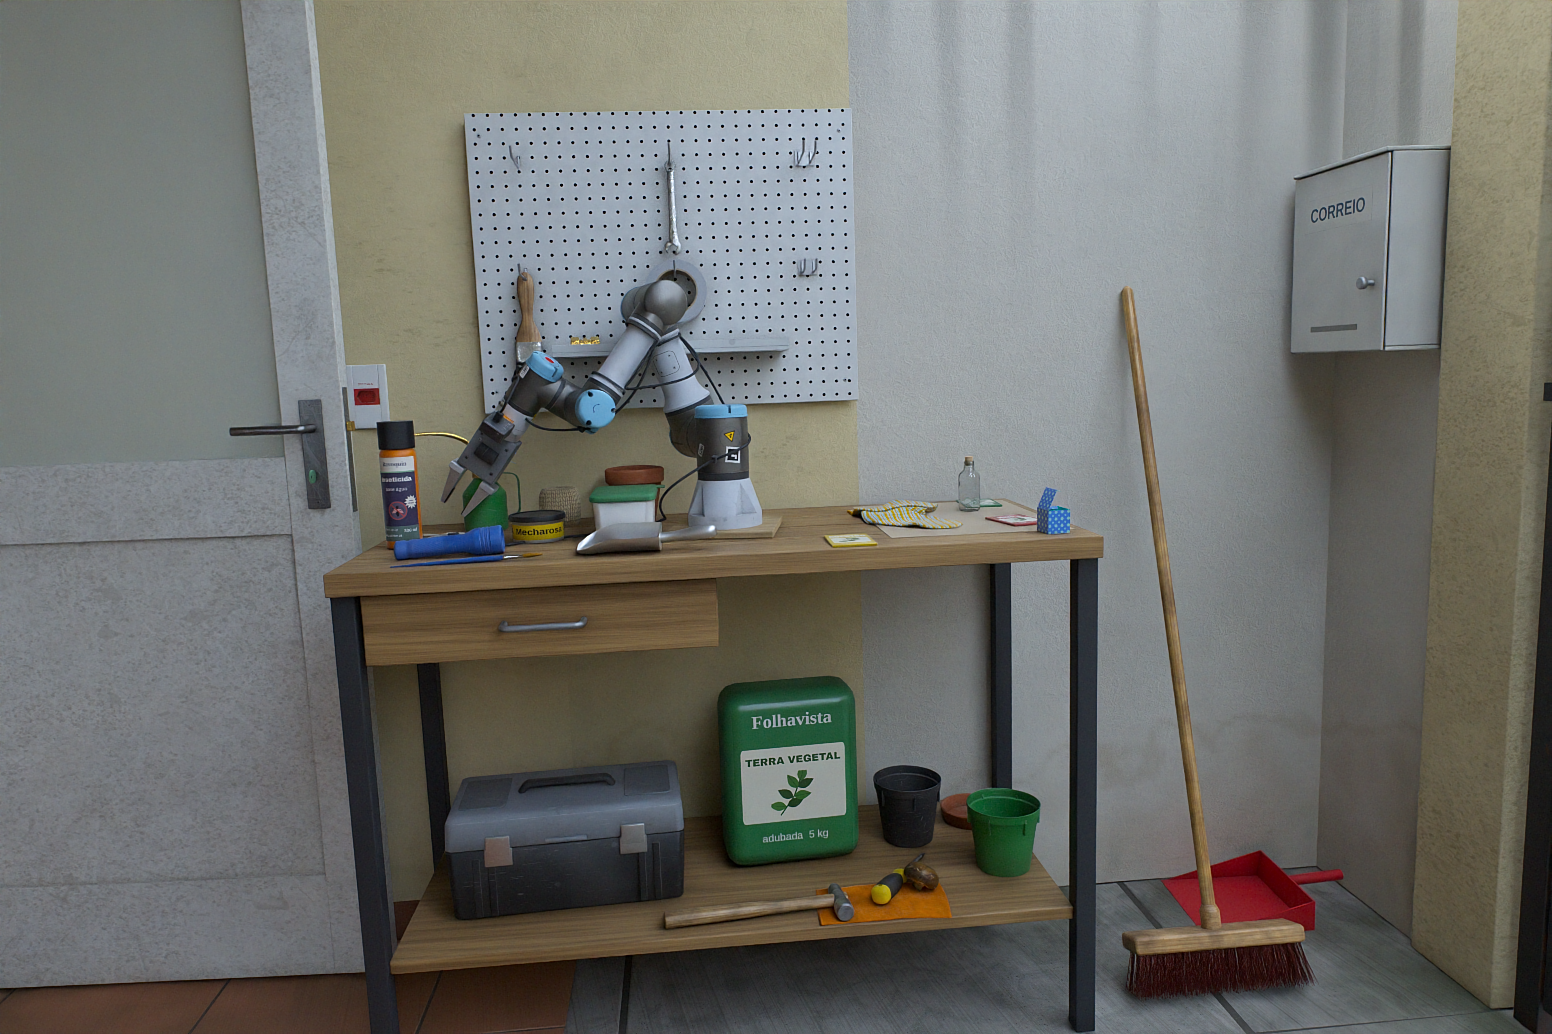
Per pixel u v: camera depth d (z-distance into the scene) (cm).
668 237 198.6
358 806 160.1
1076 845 172.0
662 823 179.0
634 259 198.5
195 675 193.1
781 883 185.6
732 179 198.2
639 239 198.1
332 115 192.4
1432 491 189.6
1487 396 173.1
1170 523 217.5
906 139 202.4
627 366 172.4
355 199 194.7
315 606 190.9
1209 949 182.9
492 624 159.3
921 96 201.6
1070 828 174.2
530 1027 183.2
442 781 206.0
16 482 186.7
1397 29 193.1
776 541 168.8
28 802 195.6
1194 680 222.6
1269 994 185.5
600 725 212.0
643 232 198.0
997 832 183.0
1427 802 191.9
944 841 199.8
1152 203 208.4
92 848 197.1
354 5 190.3
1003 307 208.4
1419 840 194.5
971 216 205.5
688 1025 182.4
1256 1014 180.1
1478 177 172.9
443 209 196.3
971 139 203.6
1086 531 168.1
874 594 213.7
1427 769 191.5
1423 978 188.4
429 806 206.5
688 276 196.4
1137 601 219.1
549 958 167.1
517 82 194.6
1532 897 171.1
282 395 185.7
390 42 191.7
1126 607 219.0
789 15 197.5
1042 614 217.6
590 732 212.0
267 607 191.7
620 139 195.4
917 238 205.1
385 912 164.2
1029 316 209.1
